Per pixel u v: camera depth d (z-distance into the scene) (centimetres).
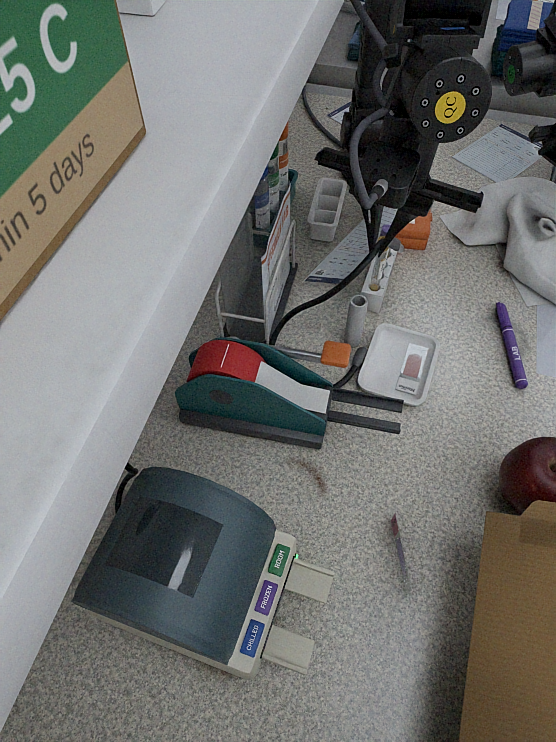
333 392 60.1
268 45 15.6
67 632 50.9
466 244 79.6
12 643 7.6
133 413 10.0
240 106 13.8
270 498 58.4
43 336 9.6
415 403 63.7
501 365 68.2
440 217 83.8
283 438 60.5
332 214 80.3
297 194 87.0
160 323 10.3
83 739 46.3
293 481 59.5
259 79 14.5
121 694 48.1
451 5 42.2
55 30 9.1
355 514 57.4
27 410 8.8
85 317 9.9
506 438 62.5
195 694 48.1
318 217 81.3
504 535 46.7
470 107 41.6
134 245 10.9
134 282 10.3
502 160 91.9
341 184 83.5
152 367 10.4
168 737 46.3
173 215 11.4
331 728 46.7
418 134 48.6
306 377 60.0
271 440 62.3
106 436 9.1
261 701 47.8
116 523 45.5
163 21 16.4
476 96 41.1
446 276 76.9
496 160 91.9
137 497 45.8
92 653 49.9
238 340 57.2
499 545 46.3
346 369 67.8
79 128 10.4
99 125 11.0
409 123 48.7
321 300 62.0
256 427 60.7
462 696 48.1
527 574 44.2
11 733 46.5
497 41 101.4
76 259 10.7
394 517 55.2
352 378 67.1
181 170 12.3
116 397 9.1
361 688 48.4
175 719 47.1
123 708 47.5
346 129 78.7
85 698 47.9
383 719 47.1
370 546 55.5
